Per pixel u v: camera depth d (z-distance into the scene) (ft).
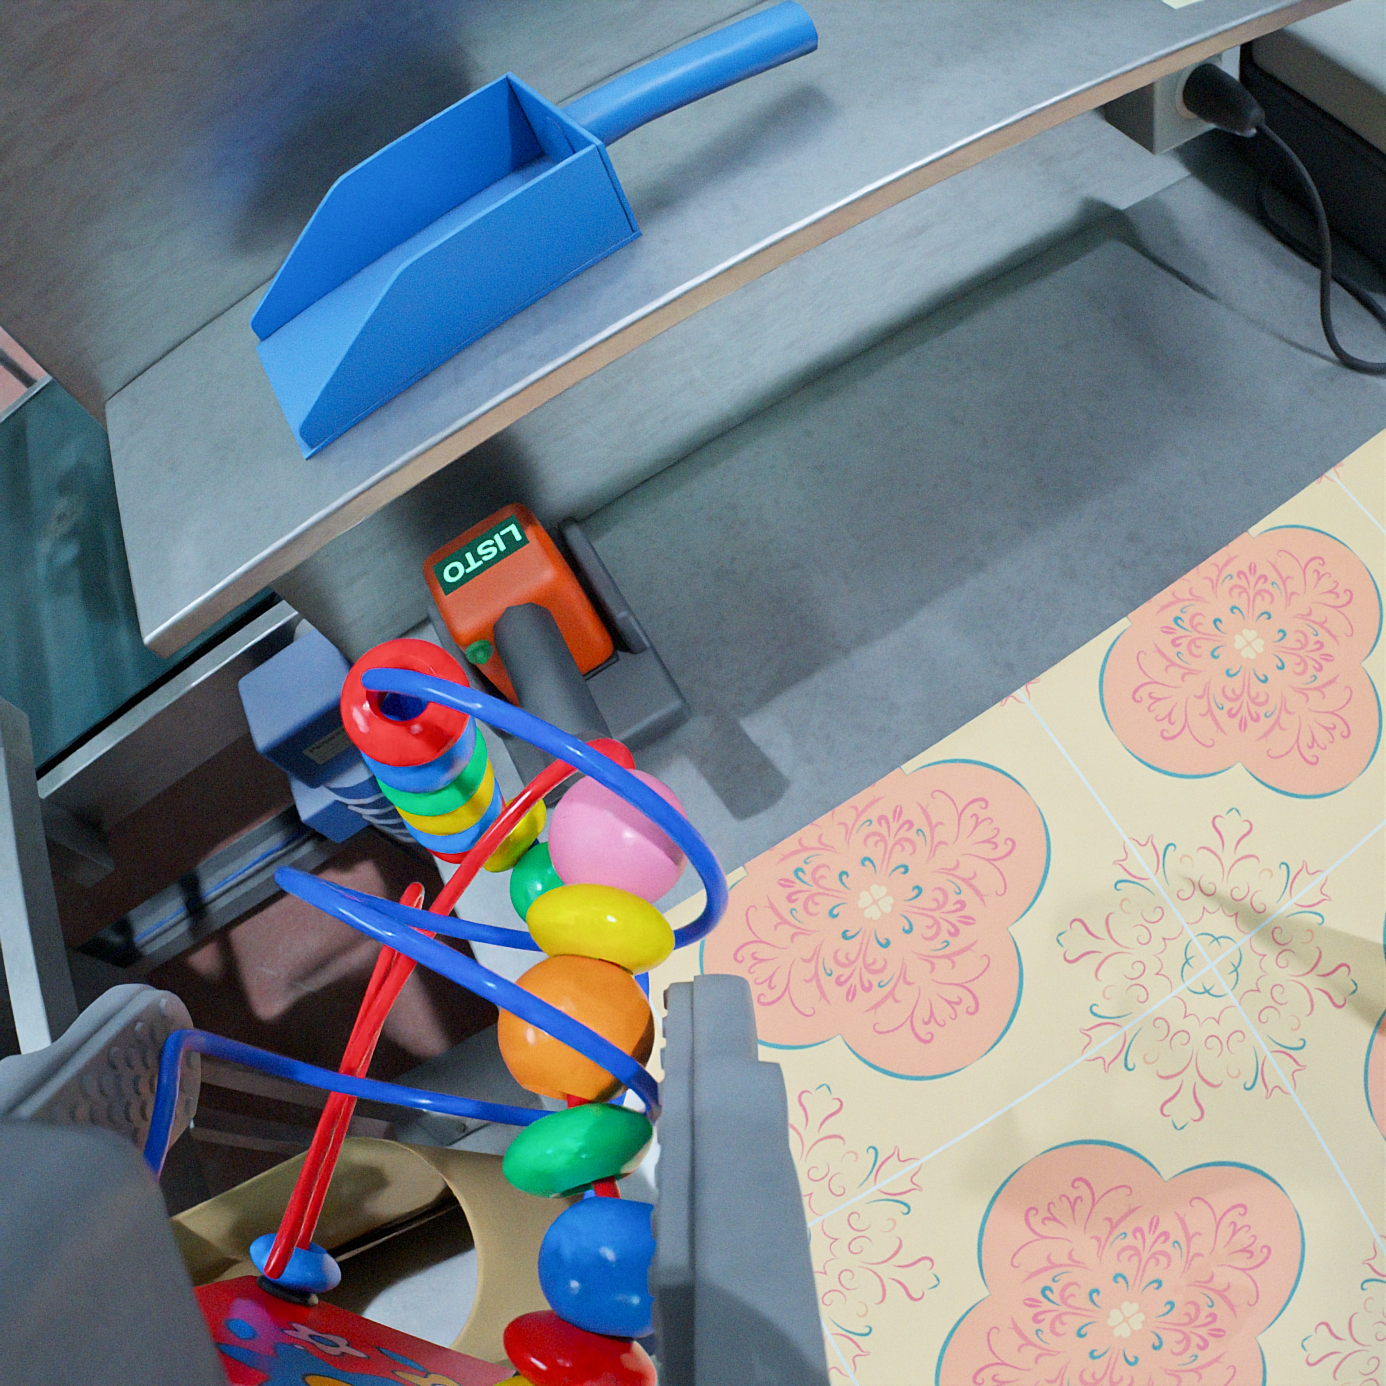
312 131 1.343
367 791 3.212
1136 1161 1.429
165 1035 0.475
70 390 1.460
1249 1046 1.443
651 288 1.229
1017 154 1.942
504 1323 1.634
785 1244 0.273
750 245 1.214
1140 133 1.864
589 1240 0.393
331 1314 0.656
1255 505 1.813
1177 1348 1.276
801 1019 1.690
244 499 1.287
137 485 1.379
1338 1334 1.190
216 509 1.297
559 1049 0.432
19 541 3.724
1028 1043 1.563
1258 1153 1.367
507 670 1.714
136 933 4.808
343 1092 0.532
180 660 3.148
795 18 1.240
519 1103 4.553
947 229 2.036
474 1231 1.568
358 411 1.266
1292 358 1.913
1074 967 1.590
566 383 1.247
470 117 1.308
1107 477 1.933
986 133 1.202
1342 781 1.558
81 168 1.208
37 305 1.326
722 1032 0.413
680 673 2.029
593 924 0.455
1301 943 1.479
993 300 2.191
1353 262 1.961
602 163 1.168
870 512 2.055
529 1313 0.403
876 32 1.352
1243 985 1.486
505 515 1.818
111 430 1.463
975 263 2.148
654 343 1.959
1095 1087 1.500
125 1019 0.443
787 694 1.946
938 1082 1.581
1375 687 1.599
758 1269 0.262
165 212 1.327
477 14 1.309
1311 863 1.524
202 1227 1.822
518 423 1.964
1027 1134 1.503
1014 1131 1.511
